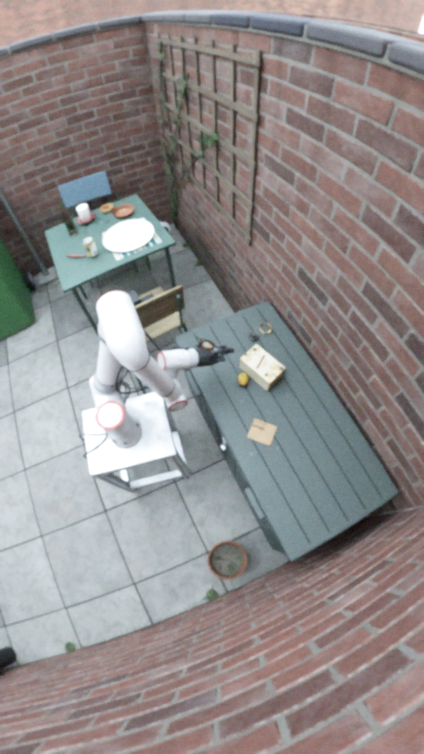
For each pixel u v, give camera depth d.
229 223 1.769
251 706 0.390
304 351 1.521
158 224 1.856
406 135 0.577
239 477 1.510
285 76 0.797
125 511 1.725
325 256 1.114
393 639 0.396
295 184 1.067
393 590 0.583
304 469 1.249
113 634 1.376
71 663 1.058
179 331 2.332
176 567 1.574
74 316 2.434
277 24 0.661
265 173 1.201
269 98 0.925
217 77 1.118
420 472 1.052
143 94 1.838
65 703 0.611
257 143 1.139
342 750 0.218
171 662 0.749
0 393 2.106
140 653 0.947
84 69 1.519
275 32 0.697
